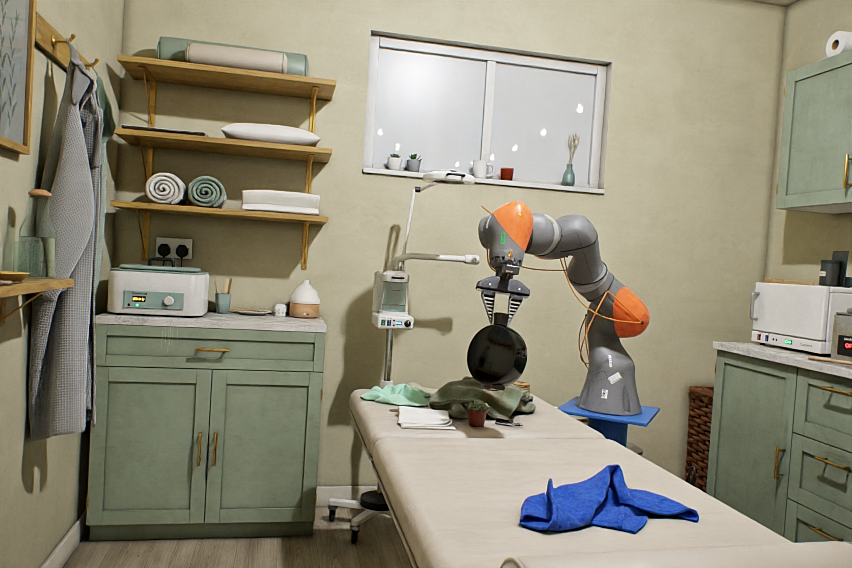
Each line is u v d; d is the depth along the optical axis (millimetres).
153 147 2939
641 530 1281
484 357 1920
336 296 3132
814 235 3267
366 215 3143
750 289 3579
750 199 3554
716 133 3495
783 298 2925
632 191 3413
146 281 2639
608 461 1737
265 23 3010
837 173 2777
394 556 2665
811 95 2940
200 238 2997
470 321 3271
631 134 3397
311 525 2810
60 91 2152
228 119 2997
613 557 958
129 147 2919
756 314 3085
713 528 1315
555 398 3380
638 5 3372
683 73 3440
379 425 1963
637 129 3403
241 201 3025
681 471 3546
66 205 1951
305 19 3045
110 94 2744
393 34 3152
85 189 1996
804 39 3401
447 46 3239
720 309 3548
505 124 3344
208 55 2702
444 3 3171
